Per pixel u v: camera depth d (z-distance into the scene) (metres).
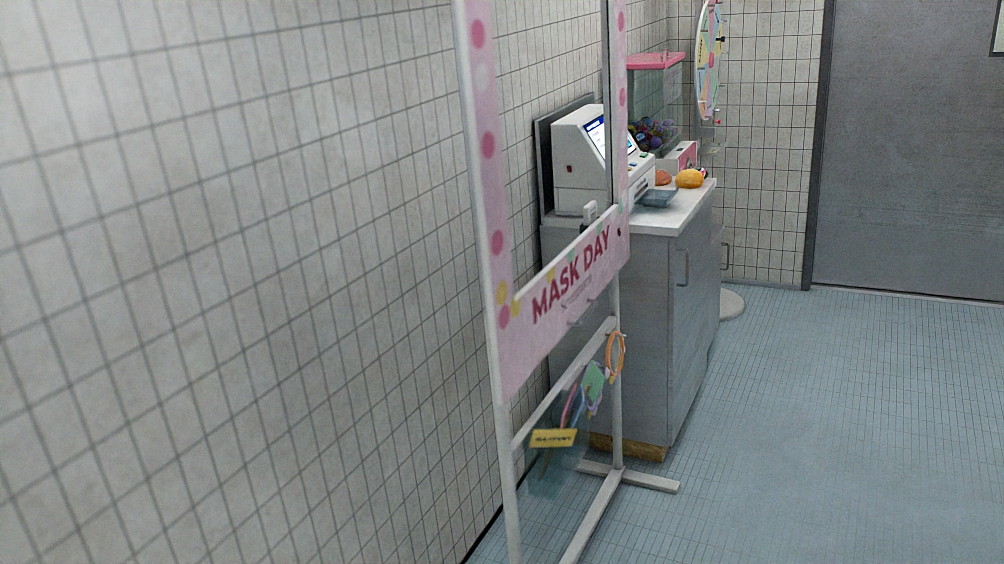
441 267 1.881
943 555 2.058
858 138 3.417
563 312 1.767
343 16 1.440
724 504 2.330
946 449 2.480
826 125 3.458
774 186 3.579
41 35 0.930
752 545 2.159
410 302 1.770
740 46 3.398
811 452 2.530
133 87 1.054
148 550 1.166
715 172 3.685
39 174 0.948
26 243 0.943
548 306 1.678
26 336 0.956
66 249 0.992
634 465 2.550
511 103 2.130
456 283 1.959
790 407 2.788
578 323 1.788
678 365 2.433
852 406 2.758
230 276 1.257
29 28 0.916
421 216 1.771
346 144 1.492
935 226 3.413
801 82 3.340
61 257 0.987
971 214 3.324
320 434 1.520
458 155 1.895
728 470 2.481
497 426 1.599
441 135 1.811
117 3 1.017
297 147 1.367
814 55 3.271
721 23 3.396
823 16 3.191
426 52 1.712
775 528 2.214
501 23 2.022
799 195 3.541
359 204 1.552
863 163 3.449
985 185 3.253
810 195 3.514
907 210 3.442
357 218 1.551
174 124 1.123
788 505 2.300
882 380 2.902
